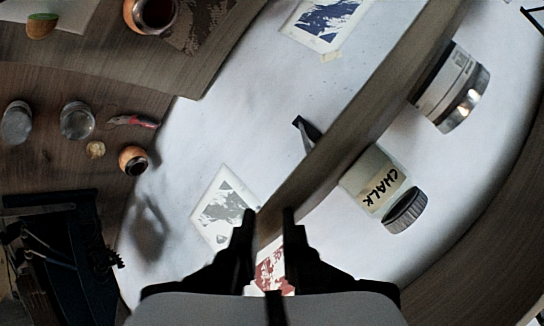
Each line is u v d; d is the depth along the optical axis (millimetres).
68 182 458
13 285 336
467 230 269
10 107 197
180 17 304
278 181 449
